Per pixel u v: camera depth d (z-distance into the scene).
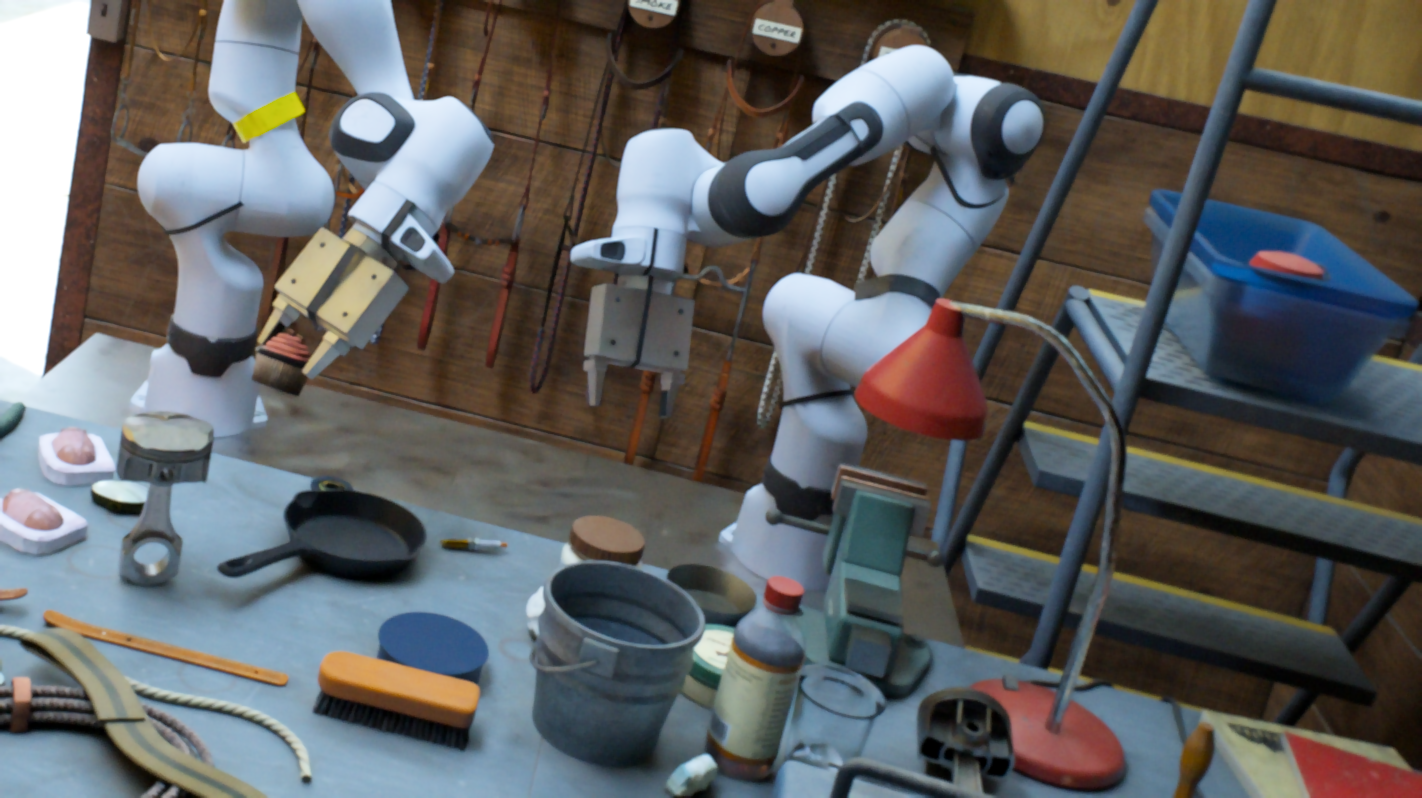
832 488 1.925
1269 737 1.819
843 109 1.981
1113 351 2.060
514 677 1.647
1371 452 1.943
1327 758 1.778
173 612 1.635
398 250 1.784
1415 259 2.888
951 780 1.634
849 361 2.071
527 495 2.259
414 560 1.832
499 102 3.063
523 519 2.188
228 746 1.450
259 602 1.684
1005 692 1.762
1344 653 2.543
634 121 3.033
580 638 1.500
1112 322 2.161
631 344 1.916
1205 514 2.290
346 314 1.742
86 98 3.181
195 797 1.334
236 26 2.163
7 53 7.533
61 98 6.985
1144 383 1.962
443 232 3.052
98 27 3.095
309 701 1.538
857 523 1.848
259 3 2.162
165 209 2.147
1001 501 3.104
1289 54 2.836
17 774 1.362
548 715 1.547
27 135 6.371
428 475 2.256
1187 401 1.960
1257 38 1.824
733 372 3.120
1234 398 1.952
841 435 2.118
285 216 2.172
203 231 2.157
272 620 1.657
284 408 2.371
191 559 1.739
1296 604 3.065
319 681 1.520
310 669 1.588
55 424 1.974
